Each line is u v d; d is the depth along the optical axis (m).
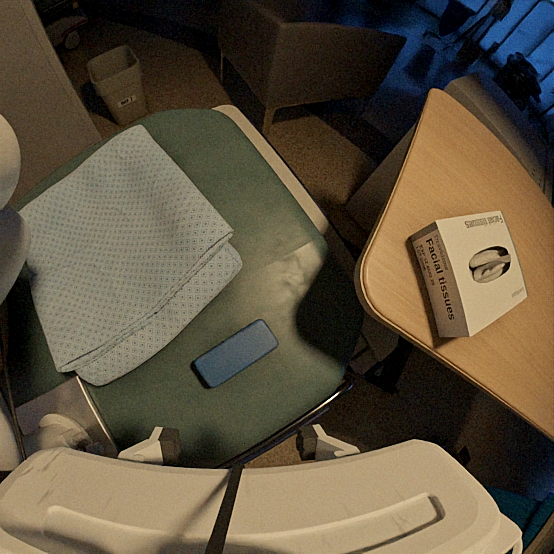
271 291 0.365
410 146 0.289
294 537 0.054
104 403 0.295
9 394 0.120
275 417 0.330
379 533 0.051
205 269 0.309
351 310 0.376
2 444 0.085
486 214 0.225
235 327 0.348
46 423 0.249
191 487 0.073
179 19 1.533
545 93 2.248
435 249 0.216
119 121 1.145
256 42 0.719
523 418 0.242
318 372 0.350
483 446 1.101
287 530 0.055
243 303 0.356
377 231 0.249
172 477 0.077
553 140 2.301
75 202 0.310
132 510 0.055
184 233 0.292
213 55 1.418
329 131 1.365
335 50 0.729
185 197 0.304
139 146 0.327
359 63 0.830
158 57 1.359
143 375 0.314
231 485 0.073
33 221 0.262
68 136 0.893
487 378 0.233
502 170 0.325
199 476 0.081
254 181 0.398
